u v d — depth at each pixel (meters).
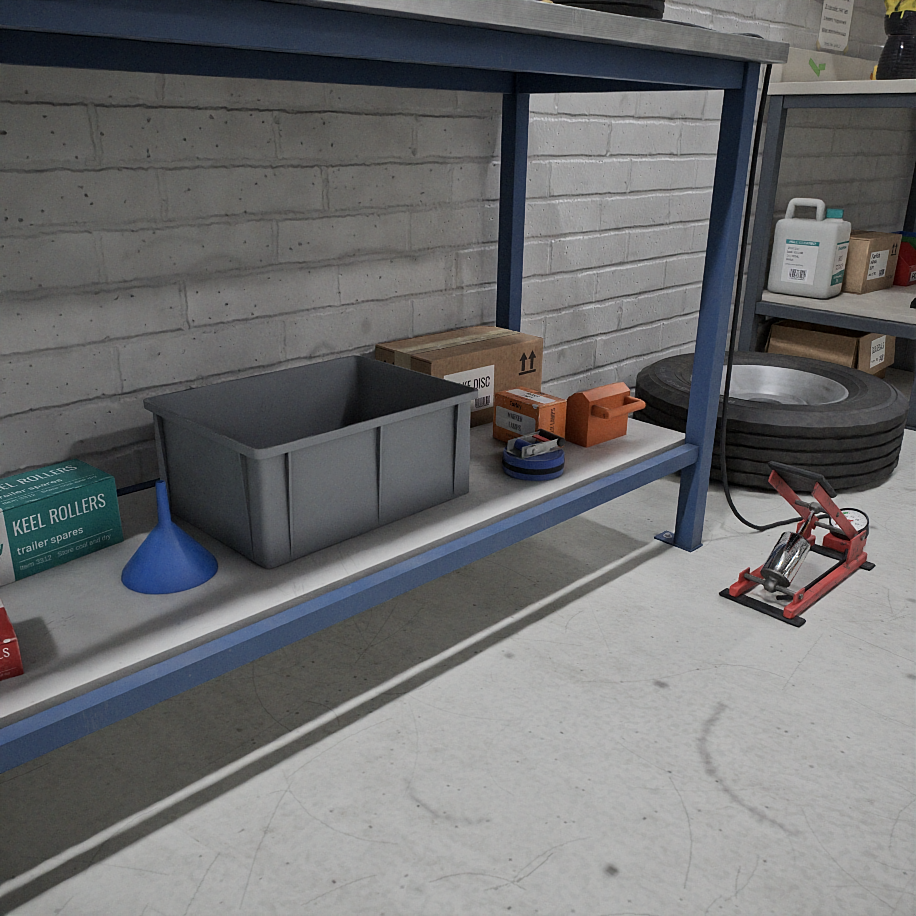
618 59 1.174
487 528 1.273
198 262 1.428
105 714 0.883
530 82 1.706
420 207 1.728
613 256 2.217
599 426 1.602
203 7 0.766
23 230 1.229
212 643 0.978
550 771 1.106
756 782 1.093
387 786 1.076
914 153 3.420
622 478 1.465
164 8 0.743
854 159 3.055
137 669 0.939
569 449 1.583
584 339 2.222
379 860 0.967
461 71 1.625
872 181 3.211
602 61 1.153
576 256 2.112
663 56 1.241
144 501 1.334
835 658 1.355
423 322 1.815
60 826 1.006
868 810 1.051
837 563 1.623
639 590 1.547
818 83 2.383
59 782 1.073
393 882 0.939
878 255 2.718
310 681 1.277
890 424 1.956
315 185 1.545
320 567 1.143
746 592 1.546
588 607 1.488
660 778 1.097
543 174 1.954
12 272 1.234
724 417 1.651
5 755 0.819
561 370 2.189
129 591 1.076
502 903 0.916
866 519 1.688
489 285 1.925
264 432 1.411
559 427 1.570
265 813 1.030
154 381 1.428
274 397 1.408
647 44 1.152
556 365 2.169
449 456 1.328
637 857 0.977
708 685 1.283
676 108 2.241
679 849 0.989
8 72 1.166
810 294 2.625
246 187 1.453
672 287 2.448
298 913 0.900
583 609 1.482
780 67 2.508
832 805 1.057
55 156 1.233
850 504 1.923
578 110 1.980
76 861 0.959
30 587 1.082
